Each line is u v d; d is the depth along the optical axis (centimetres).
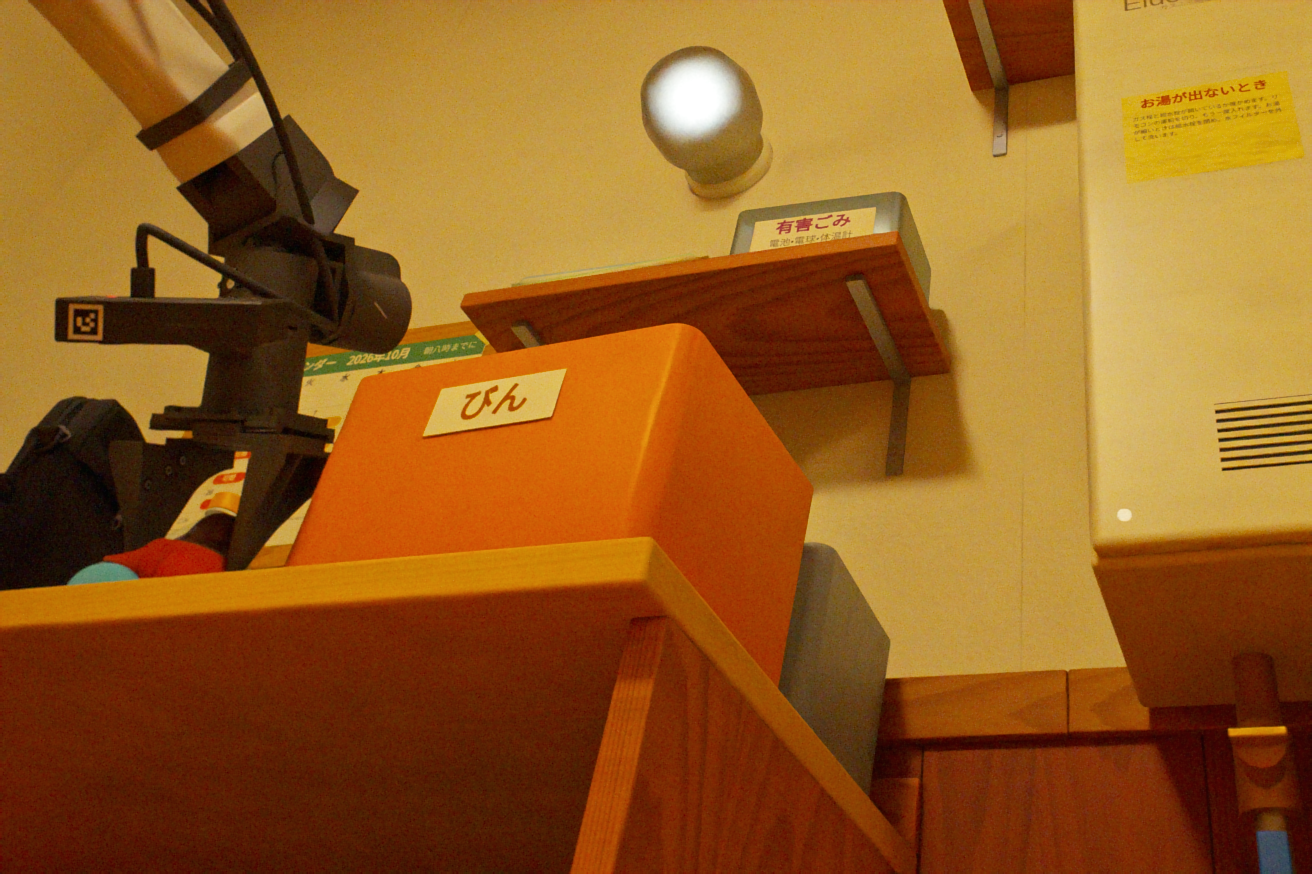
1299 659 81.6
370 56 197.0
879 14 164.4
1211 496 74.0
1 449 154.5
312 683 67.3
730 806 61.2
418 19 200.9
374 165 174.6
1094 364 83.1
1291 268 83.8
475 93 180.1
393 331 87.5
